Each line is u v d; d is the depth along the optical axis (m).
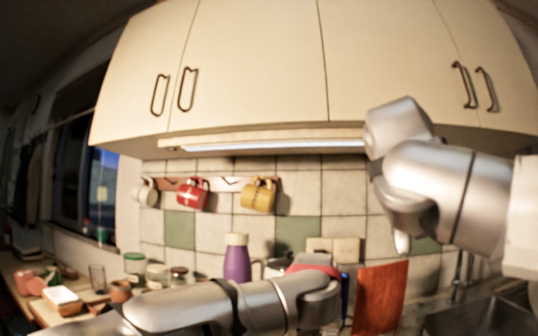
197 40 0.582
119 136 0.588
